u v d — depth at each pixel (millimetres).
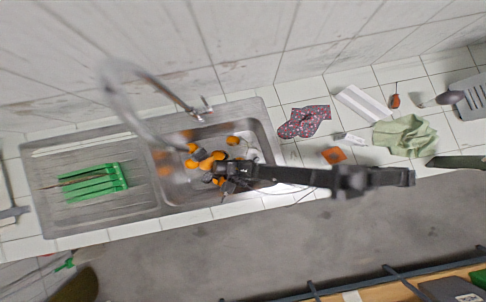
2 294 939
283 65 426
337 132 517
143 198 511
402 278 1150
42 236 497
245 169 379
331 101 523
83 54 267
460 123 518
